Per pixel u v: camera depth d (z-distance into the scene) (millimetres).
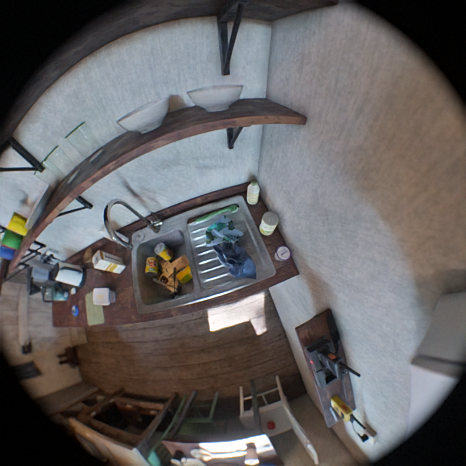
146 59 96
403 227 112
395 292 134
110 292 465
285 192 468
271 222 538
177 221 672
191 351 1078
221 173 586
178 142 369
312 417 427
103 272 538
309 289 497
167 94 209
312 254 421
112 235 304
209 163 509
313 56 88
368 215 179
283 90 218
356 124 124
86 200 342
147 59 97
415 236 93
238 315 1246
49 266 439
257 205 703
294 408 620
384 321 152
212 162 510
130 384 758
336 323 336
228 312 1261
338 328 325
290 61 133
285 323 1046
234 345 1110
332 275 335
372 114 88
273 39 104
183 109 257
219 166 543
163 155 389
